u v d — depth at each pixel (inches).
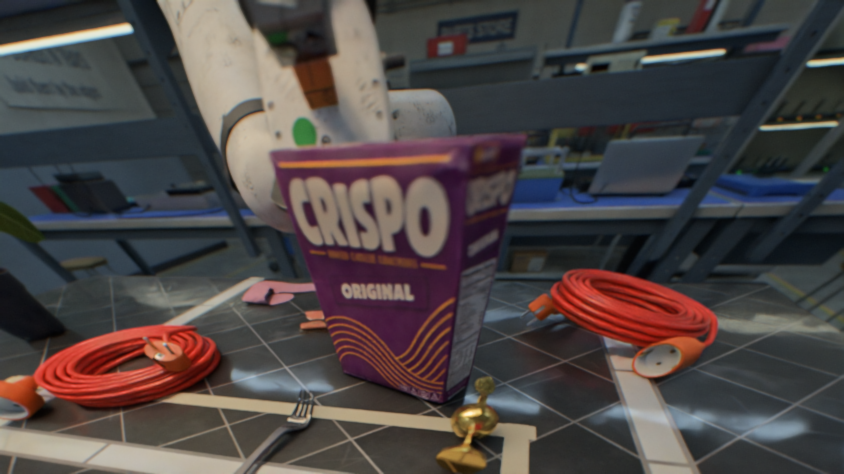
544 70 201.65
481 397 9.96
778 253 43.62
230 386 13.91
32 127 99.54
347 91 7.60
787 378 12.22
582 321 13.28
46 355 17.14
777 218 36.48
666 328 12.19
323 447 10.80
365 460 10.25
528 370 13.58
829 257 42.90
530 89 30.45
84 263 75.79
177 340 15.06
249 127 11.48
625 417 11.09
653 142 37.68
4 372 15.98
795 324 15.26
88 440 11.73
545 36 189.69
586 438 10.45
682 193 42.41
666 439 10.22
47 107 101.27
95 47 108.77
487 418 9.24
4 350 17.90
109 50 112.36
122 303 22.66
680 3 171.37
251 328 18.30
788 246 42.66
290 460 10.43
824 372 12.37
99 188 56.06
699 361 13.39
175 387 13.58
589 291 13.16
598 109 30.78
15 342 18.63
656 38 71.54
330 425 11.62
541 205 41.46
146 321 19.94
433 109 12.45
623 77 28.70
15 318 17.15
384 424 11.50
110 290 25.08
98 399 12.39
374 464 10.10
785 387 11.82
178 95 35.35
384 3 190.07
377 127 8.02
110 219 53.79
